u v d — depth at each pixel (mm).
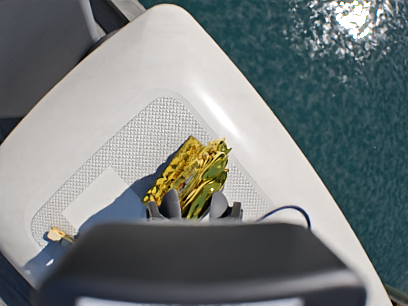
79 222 350
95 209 355
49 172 342
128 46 380
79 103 354
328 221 455
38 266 342
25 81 574
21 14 341
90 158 352
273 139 432
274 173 414
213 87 392
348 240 488
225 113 395
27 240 335
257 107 439
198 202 219
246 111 413
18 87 564
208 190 223
